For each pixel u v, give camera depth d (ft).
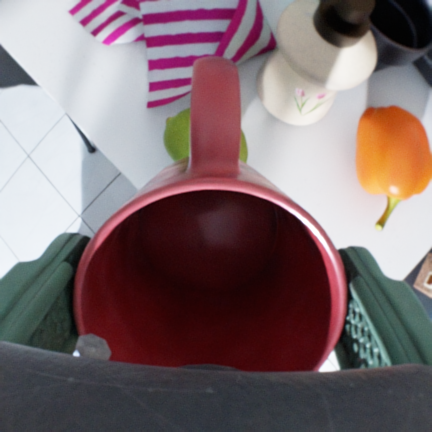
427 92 0.862
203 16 0.855
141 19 0.930
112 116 1.015
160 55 0.955
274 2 0.895
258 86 0.885
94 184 3.573
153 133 1.007
